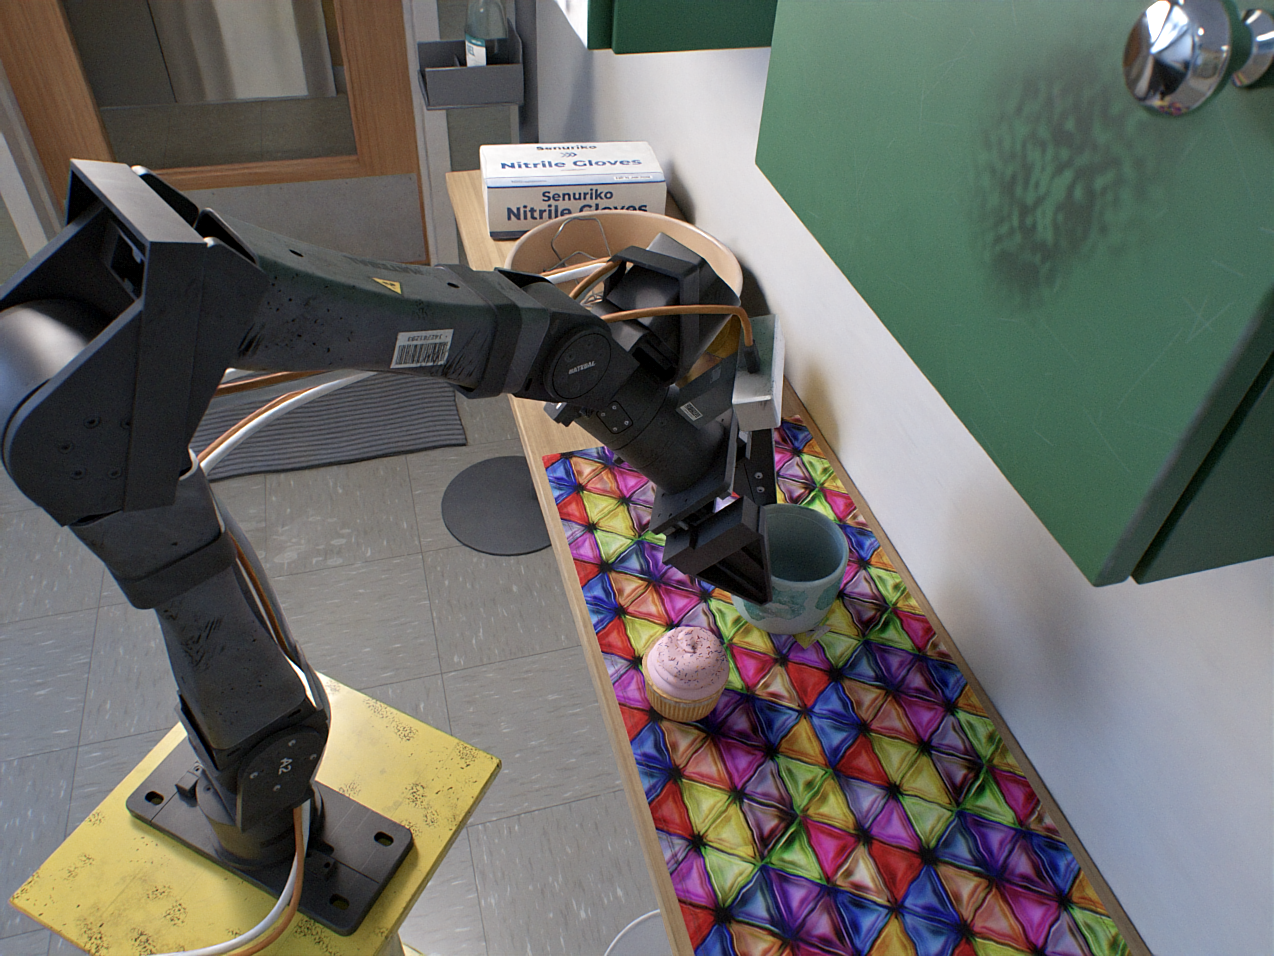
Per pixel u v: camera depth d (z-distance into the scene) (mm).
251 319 381
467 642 1800
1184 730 524
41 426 348
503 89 1394
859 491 857
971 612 711
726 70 1003
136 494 390
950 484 712
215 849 628
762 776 646
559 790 1593
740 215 1027
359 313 424
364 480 2097
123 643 1756
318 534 1975
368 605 1850
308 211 2522
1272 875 482
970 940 575
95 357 347
